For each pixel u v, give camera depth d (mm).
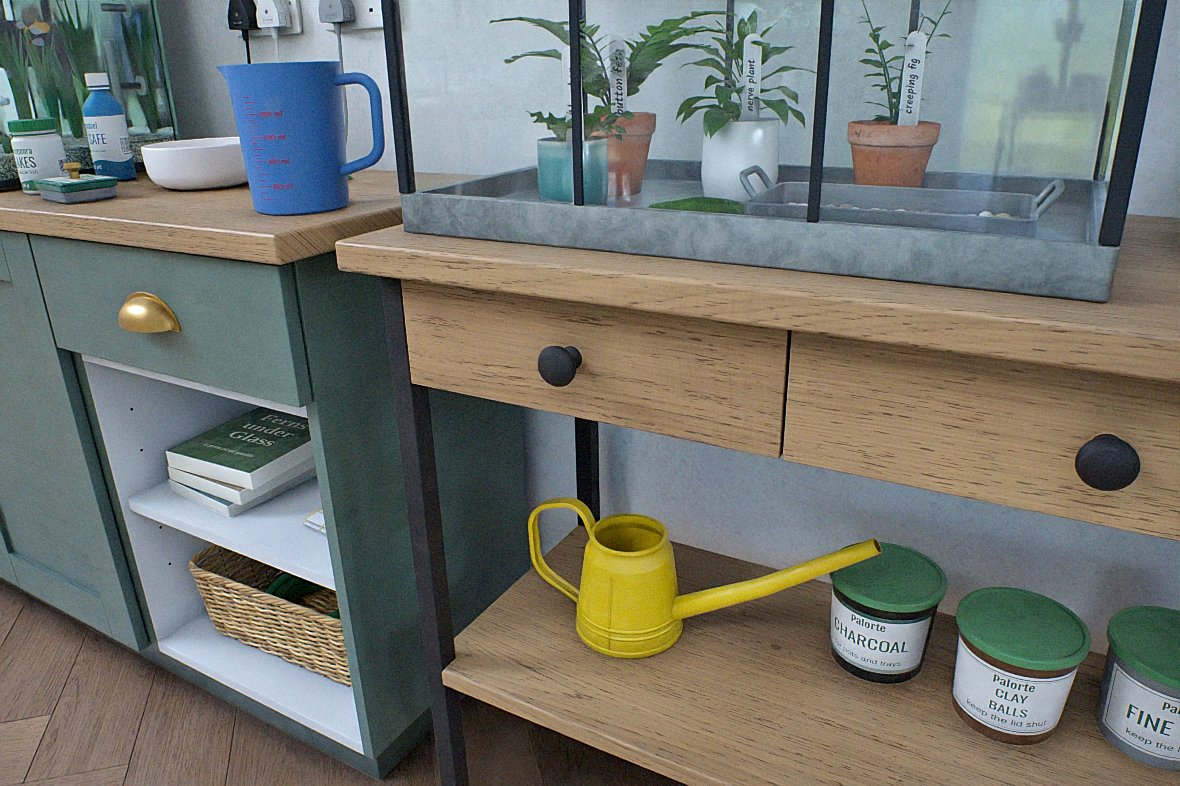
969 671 798
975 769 765
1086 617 959
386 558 1008
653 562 906
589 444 1139
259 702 1213
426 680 1124
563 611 1009
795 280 564
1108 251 487
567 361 650
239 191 1054
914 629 846
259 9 1232
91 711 1246
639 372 654
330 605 1321
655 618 918
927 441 558
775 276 576
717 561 1103
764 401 609
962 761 775
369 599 993
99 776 1127
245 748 1176
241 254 798
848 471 594
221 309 862
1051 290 510
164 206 953
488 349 723
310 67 815
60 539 1275
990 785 747
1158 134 773
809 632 961
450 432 1080
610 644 925
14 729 1210
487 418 1149
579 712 850
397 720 1081
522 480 1259
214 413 1276
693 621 986
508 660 928
